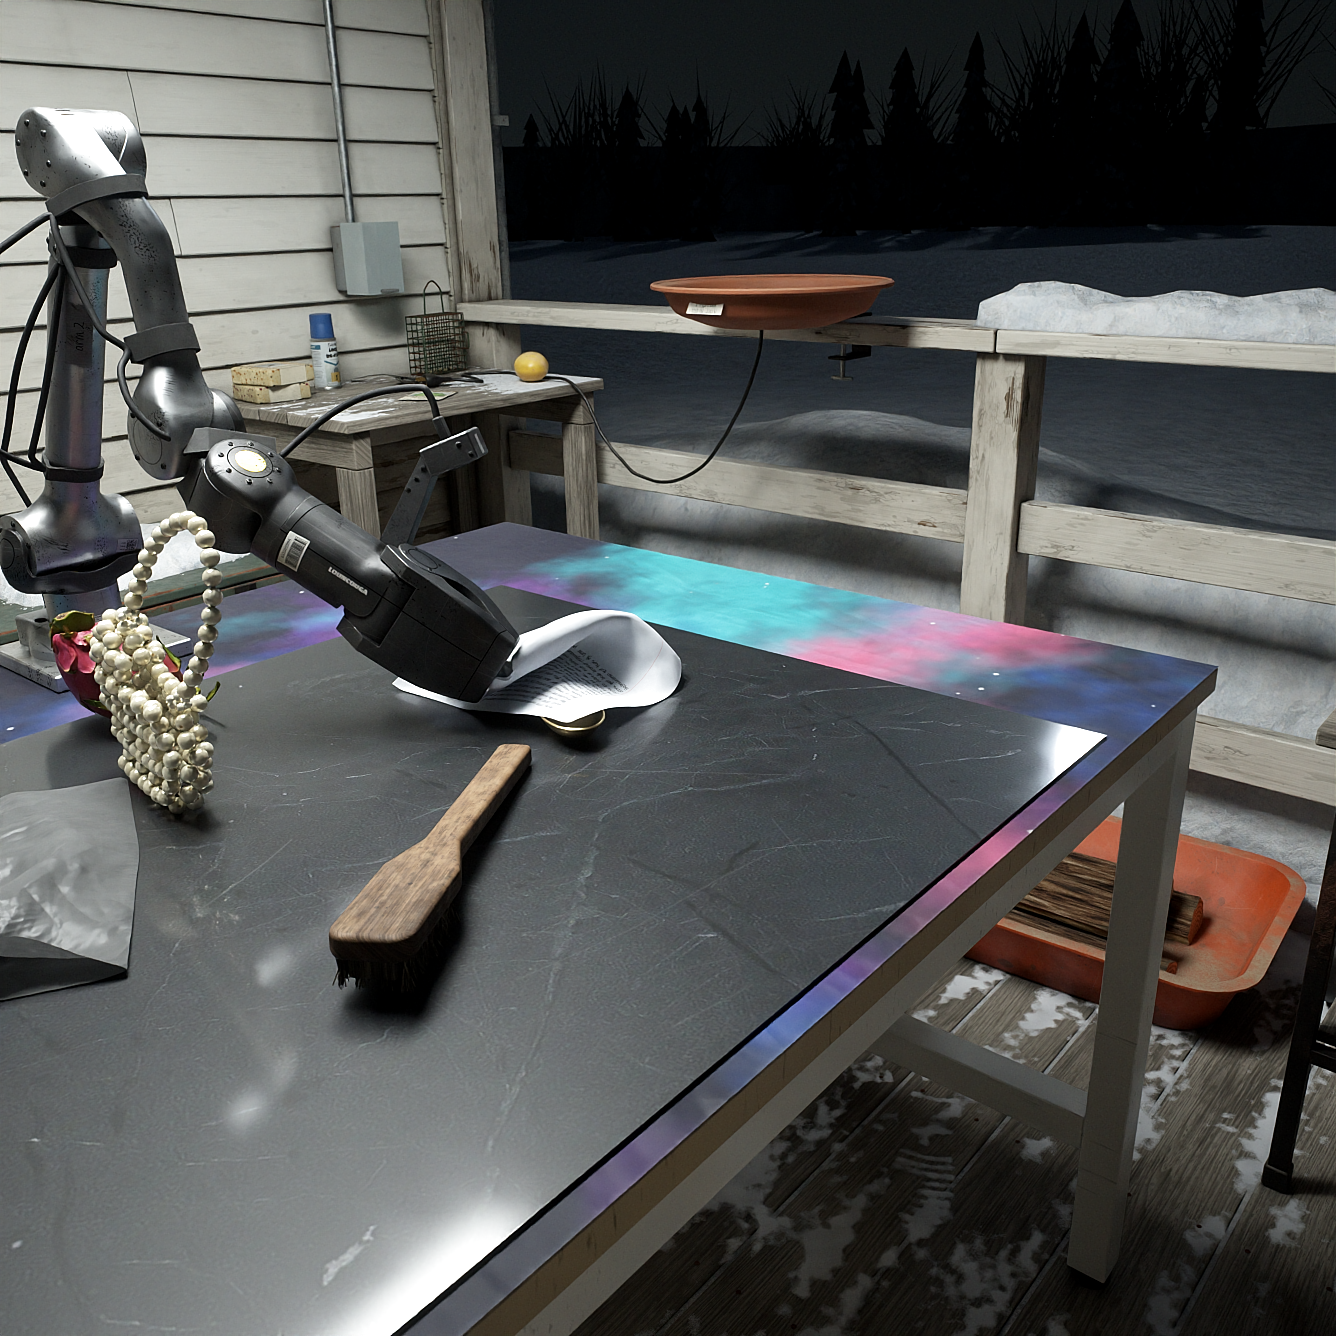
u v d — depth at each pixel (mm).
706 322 2011
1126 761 950
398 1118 570
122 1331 464
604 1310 1322
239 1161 546
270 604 1335
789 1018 638
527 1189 527
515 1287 482
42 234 2118
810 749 945
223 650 1197
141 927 728
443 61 2655
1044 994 1829
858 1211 1443
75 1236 508
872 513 2300
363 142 2564
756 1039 623
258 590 1385
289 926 725
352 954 638
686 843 810
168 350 943
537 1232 508
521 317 2680
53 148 910
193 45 2244
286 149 2433
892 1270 1363
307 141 2467
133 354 948
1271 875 1938
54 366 1027
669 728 989
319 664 1146
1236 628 2164
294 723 1014
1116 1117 1248
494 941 706
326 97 2472
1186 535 1936
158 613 1859
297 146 2451
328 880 774
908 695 1045
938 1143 1546
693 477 2559
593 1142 553
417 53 2609
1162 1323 1292
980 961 1902
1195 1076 1653
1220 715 2139
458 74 2668
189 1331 463
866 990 674
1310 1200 1446
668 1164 551
